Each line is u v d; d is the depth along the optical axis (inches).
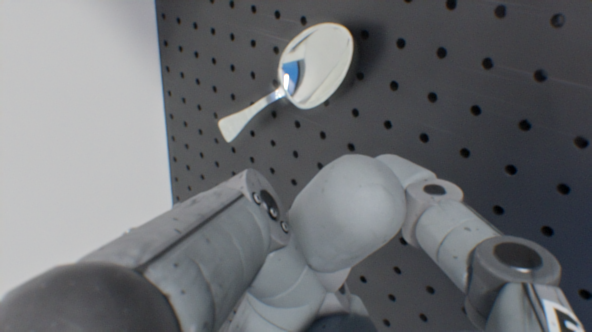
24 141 14.97
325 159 12.81
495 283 4.71
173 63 16.95
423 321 12.05
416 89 10.11
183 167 18.85
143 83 17.38
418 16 9.56
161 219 3.00
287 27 12.30
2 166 14.75
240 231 3.40
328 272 4.80
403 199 4.40
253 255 3.47
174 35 16.33
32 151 15.27
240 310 5.15
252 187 4.22
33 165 15.46
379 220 4.13
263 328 4.89
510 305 4.31
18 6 13.48
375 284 12.91
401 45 10.26
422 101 10.09
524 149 8.84
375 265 12.68
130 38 16.36
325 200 4.26
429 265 11.34
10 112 14.35
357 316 5.30
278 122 13.75
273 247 4.21
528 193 9.05
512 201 9.33
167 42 16.80
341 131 12.06
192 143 17.74
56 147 15.82
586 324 9.02
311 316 5.01
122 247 2.44
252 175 4.39
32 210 16.00
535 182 8.89
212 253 2.85
